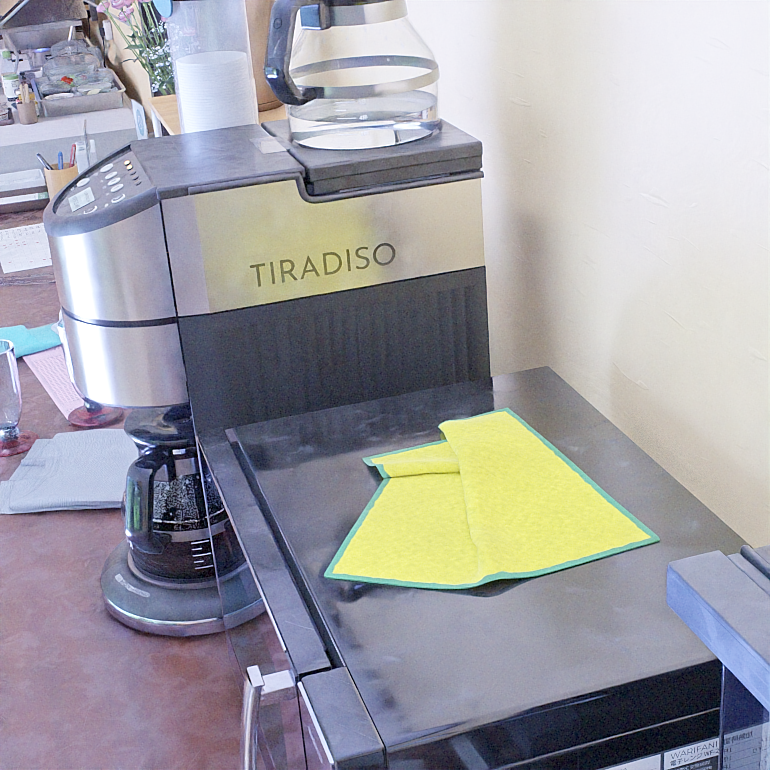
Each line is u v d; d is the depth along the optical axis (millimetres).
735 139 933
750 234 937
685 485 1112
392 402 1152
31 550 1482
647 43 1032
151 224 1139
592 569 883
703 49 952
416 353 1256
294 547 938
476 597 863
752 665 583
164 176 1161
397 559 911
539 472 1010
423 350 1257
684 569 642
